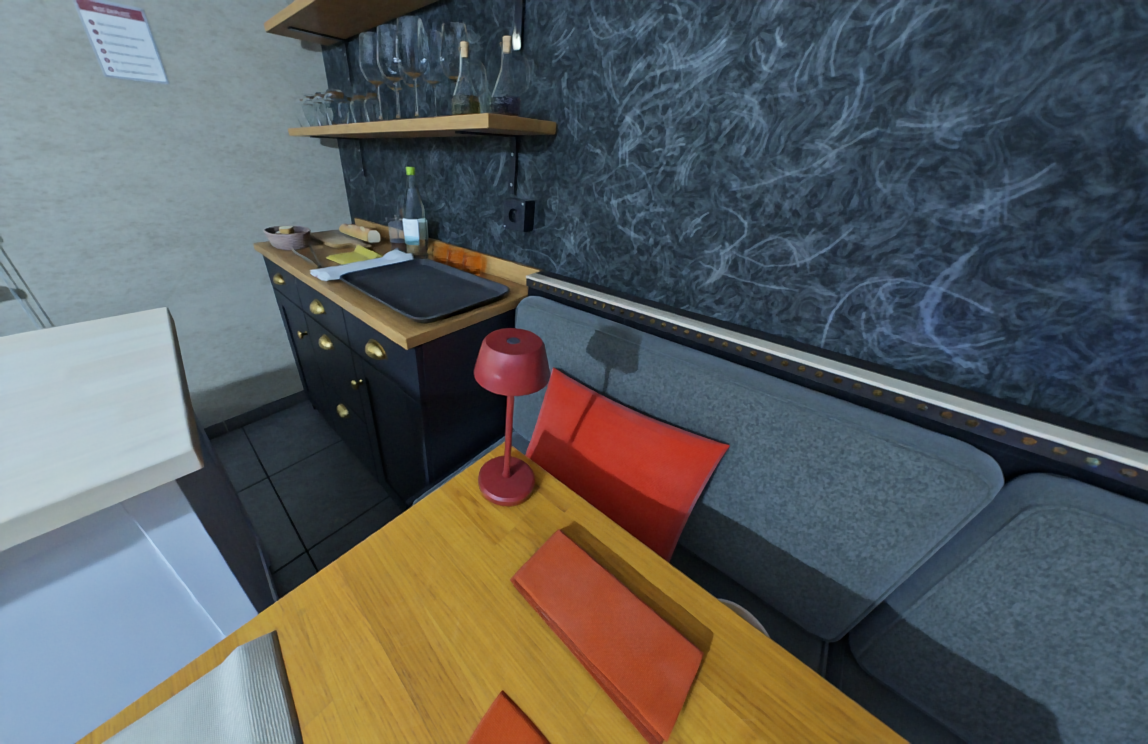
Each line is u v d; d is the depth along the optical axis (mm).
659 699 356
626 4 675
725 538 715
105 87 1127
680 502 651
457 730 347
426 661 394
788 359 605
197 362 1568
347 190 1742
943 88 461
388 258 1257
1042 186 434
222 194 1424
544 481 615
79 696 513
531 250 1041
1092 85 393
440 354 843
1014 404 494
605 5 700
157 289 1387
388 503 1428
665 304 802
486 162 1051
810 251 606
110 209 1226
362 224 1692
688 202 712
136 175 1241
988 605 471
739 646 413
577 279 961
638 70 697
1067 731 457
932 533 490
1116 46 378
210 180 1384
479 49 939
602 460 724
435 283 1062
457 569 481
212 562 567
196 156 1331
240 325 1636
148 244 1324
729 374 623
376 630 418
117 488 409
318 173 1641
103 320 759
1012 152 441
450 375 896
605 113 767
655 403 726
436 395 885
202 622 601
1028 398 495
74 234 1189
